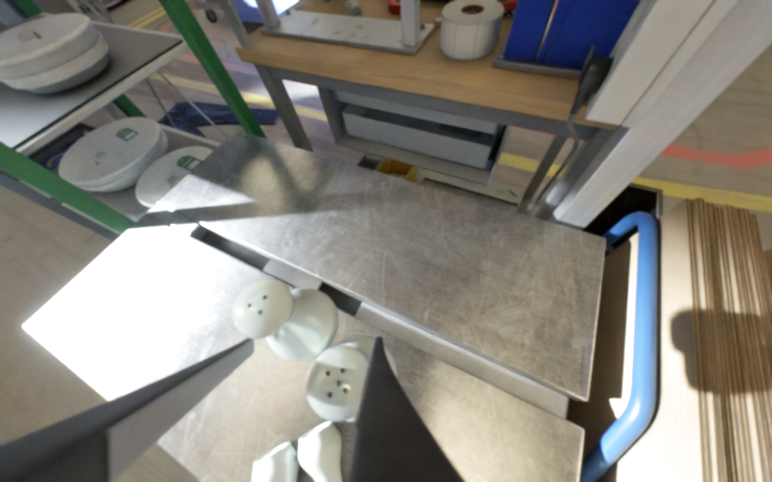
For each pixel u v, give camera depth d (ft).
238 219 1.842
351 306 1.561
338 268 1.577
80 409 3.640
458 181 4.198
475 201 1.729
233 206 1.908
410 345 1.325
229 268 1.649
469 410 1.166
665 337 1.090
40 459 0.203
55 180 1.552
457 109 1.866
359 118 2.533
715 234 1.165
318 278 1.571
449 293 1.438
